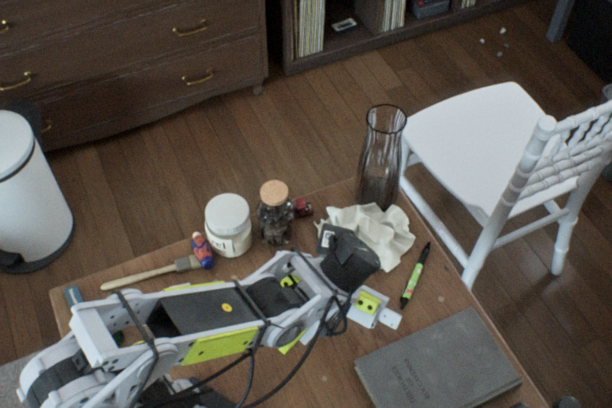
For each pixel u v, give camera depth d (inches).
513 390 39.39
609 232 84.19
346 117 95.82
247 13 84.72
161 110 90.90
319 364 40.47
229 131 94.09
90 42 77.65
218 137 93.43
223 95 98.34
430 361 39.38
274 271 30.97
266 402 39.03
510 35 107.04
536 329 76.13
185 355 25.51
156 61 84.15
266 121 95.26
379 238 44.94
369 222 44.63
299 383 39.74
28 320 76.42
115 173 89.49
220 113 96.16
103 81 82.89
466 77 101.00
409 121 71.07
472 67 102.37
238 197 43.48
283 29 92.76
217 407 38.40
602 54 98.63
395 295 43.31
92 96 83.82
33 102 80.44
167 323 27.00
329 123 95.11
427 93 98.86
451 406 37.75
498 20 109.29
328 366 40.39
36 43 74.51
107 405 23.87
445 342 40.11
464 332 40.51
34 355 73.62
